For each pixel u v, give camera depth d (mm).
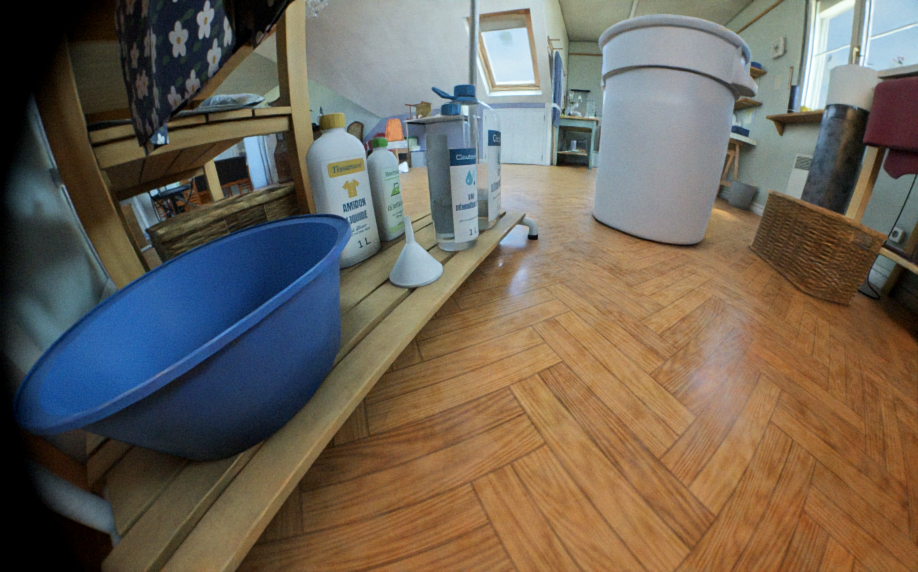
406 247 344
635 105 605
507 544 147
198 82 66
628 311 435
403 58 2400
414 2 1653
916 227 374
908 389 172
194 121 193
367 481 178
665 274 570
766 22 1120
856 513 86
